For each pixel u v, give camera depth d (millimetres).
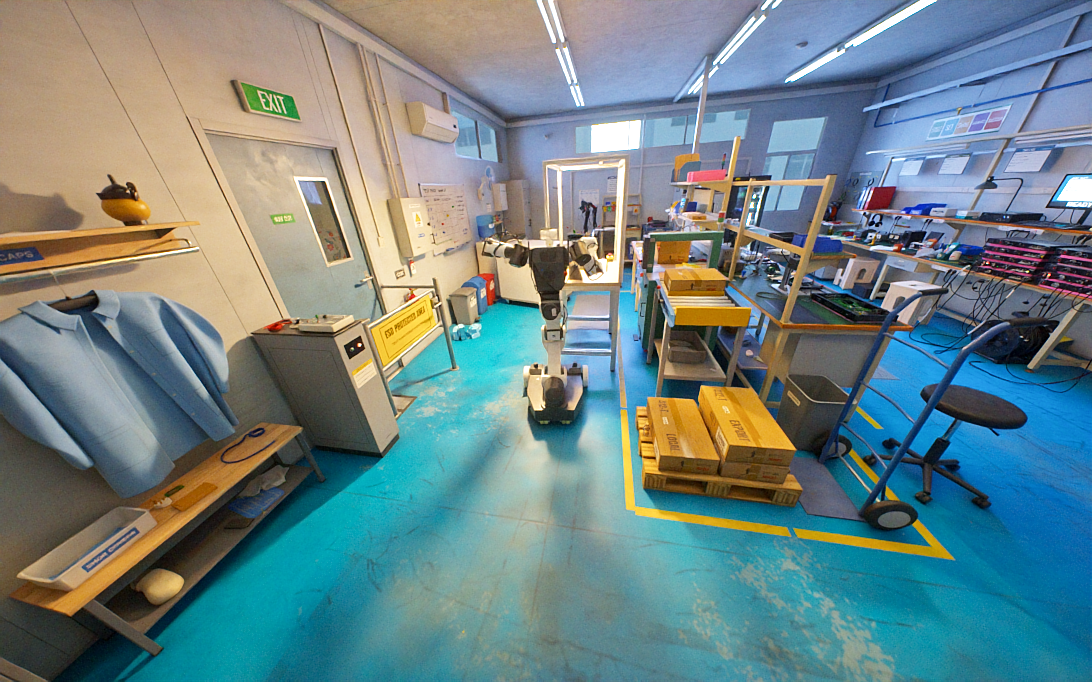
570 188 6477
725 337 3185
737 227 2783
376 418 2057
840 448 1861
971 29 3388
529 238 6686
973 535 1489
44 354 1083
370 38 2684
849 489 1740
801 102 5223
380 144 2845
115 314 1243
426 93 3527
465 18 2557
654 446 1886
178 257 1525
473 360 3337
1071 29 2873
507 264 4553
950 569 1370
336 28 2295
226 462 1605
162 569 1369
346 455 2193
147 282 1425
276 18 1930
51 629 1204
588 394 2674
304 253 2201
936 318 3610
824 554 1452
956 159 3709
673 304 2279
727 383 2322
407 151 3230
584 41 3095
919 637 1178
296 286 2152
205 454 1657
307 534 1684
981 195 3472
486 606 1345
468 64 3468
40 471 1168
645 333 3042
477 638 1250
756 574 1395
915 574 1360
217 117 1658
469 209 4734
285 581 1480
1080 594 1266
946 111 3897
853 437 2076
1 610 1101
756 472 1637
